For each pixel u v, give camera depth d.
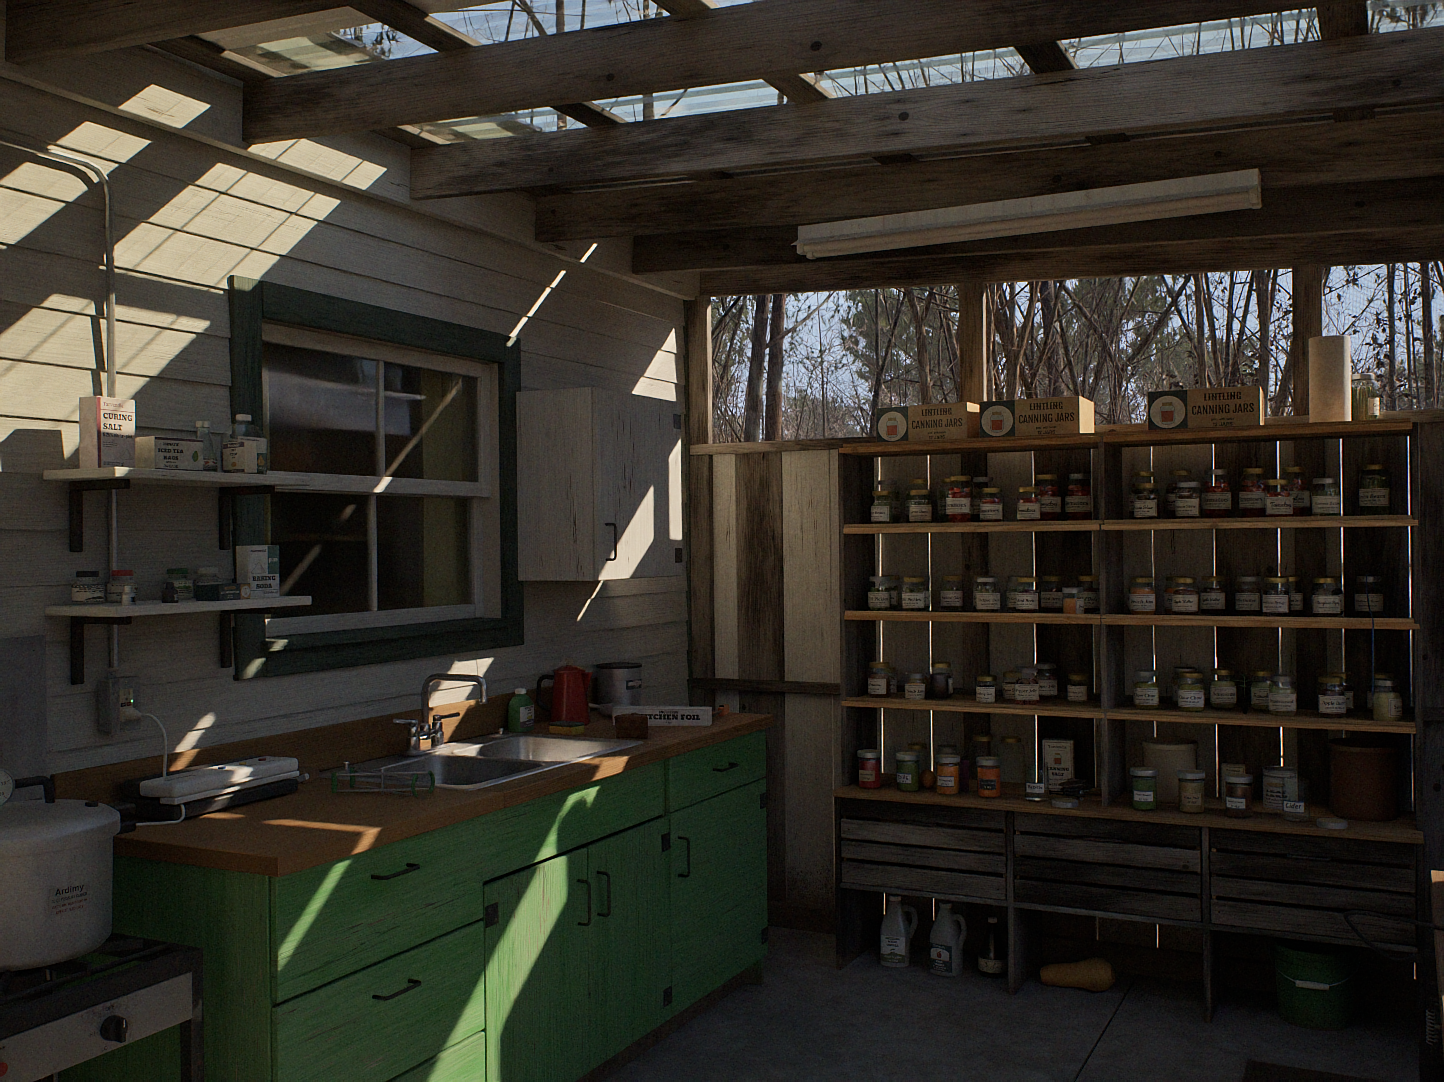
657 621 5.067
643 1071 3.744
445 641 3.925
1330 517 3.969
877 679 4.658
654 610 5.054
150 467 2.856
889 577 4.704
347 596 6.007
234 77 3.167
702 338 5.264
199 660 3.139
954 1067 3.748
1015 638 4.748
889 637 4.960
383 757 3.649
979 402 4.472
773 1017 4.157
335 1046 2.651
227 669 3.211
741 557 5.233
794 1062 3.797
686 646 5.271
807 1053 3.862
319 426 6.078
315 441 6.089
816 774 5.094
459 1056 2.997
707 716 4.188
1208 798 4.383
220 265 3.209
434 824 2.893
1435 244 4.151
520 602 4.261
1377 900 3.854
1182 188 3.336
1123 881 4.174
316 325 3.470
